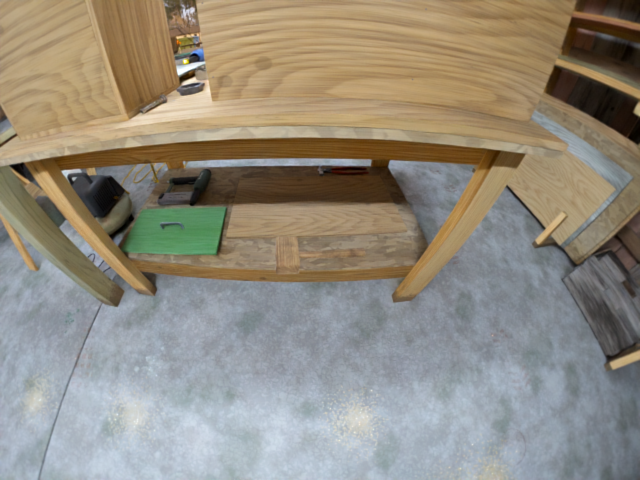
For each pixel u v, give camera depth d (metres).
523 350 0.570
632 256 0.484
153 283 0.912
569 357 0.474
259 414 0.549
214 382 0.623
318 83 0.314
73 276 0.617
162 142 0.301
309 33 0.264
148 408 0.526
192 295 0.879
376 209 0.875
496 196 0.420
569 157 0.838
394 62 0.285
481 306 0.757
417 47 0.265
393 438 0.462
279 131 0.291
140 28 0.283
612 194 0.571
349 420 0.523
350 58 0.286
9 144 0.327
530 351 0.557
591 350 0.448
